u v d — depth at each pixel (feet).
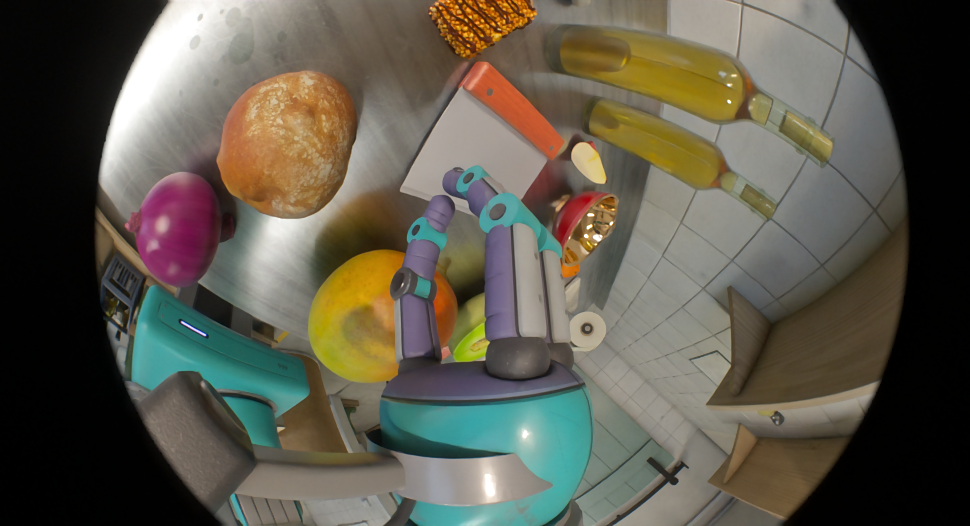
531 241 0.223
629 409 3.872
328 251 0.623
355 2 0.295
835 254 0.402
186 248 0.173
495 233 0.225
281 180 0.292
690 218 1.380
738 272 1.167
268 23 0.199
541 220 1.250
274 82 0.237
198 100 0.169
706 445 2.609
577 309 3.227
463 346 1.029
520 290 0.188
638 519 1.988
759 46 0.385
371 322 0.477
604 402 4.035
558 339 0.215
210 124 0.223
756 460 0.854
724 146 0.874
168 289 1.055
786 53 0.288
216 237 0.257
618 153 1.362
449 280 1.075
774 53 0.342
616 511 2.332
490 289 0.199
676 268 1.784
